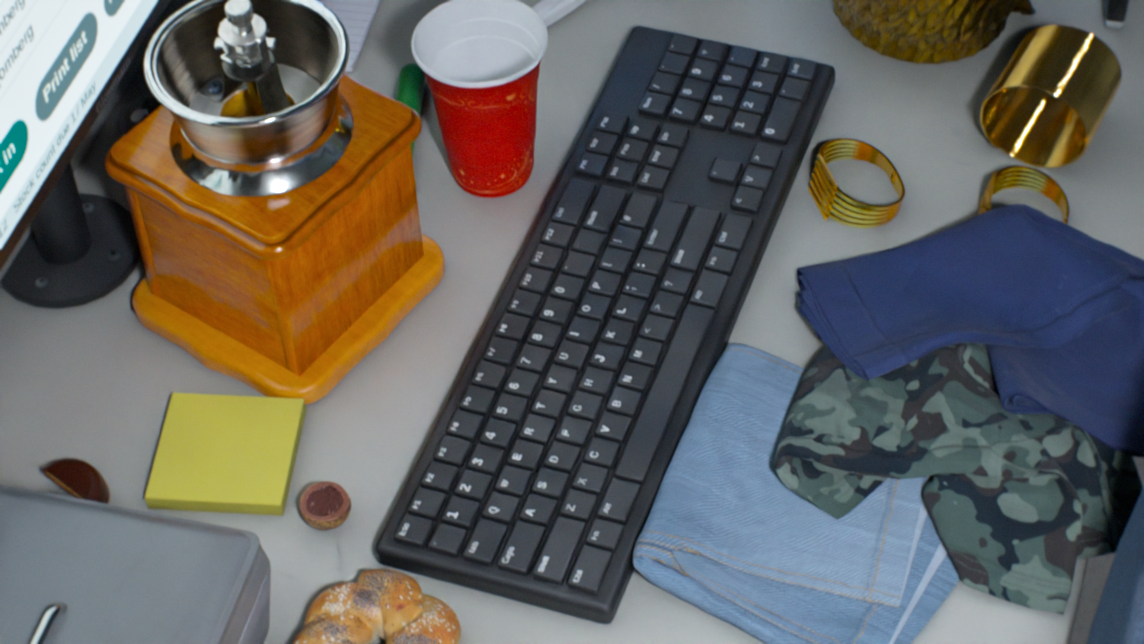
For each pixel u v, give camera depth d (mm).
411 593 1297
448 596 1327
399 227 1435
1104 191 1507
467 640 1308
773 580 1313
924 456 1341
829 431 1356
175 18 1356
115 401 1426
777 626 1291
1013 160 1527
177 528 1262
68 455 1401
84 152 1556
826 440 1351
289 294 1367
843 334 1407
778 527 1336
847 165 1530
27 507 1273
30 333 1463
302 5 1363
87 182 1545
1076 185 1511
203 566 1244
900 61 1590
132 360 1446
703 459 1353
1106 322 1426
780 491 1352
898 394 1375
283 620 1321
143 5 1389
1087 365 1401
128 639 1217
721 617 1302
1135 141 1534
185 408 1407
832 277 1442
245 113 1394
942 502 1327
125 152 1372
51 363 1447
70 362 1447
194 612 1226
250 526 1363
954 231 1454
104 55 1354
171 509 1372
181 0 1655
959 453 1333
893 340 1395
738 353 1409
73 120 1333
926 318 1419
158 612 1227
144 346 1453
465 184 1517
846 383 1380
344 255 1397
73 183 1456
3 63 1243
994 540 1321
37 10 1267
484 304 1465
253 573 1257
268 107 1346
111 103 1580
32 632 1222
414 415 1411
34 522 1267
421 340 1448
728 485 1349
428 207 1519
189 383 1433
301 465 1390
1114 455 1370
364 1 1639
